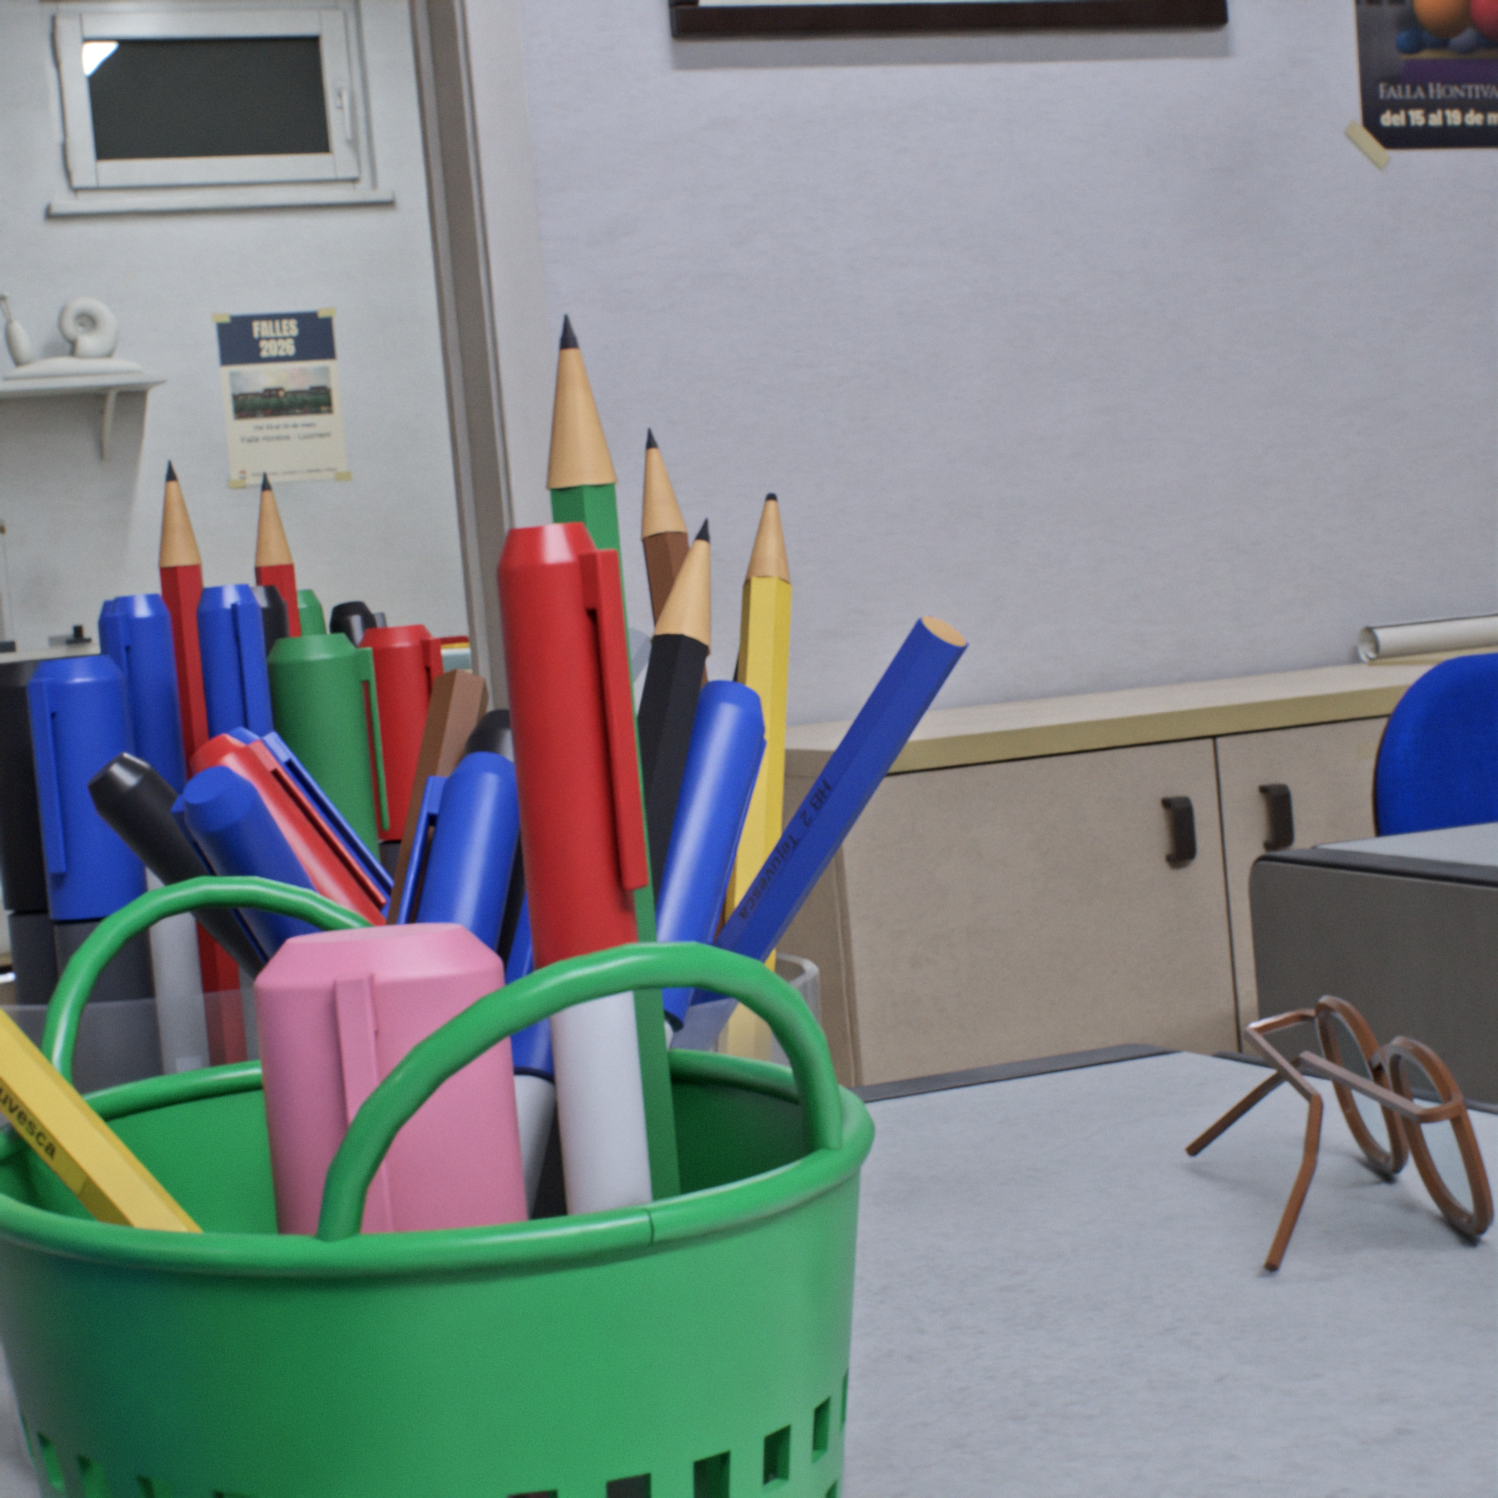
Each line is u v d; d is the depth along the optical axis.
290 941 0.318
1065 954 2.681
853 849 2.603
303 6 7.760
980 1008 2.650
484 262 2.952
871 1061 2.612
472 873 0.397
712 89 3.037
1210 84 3.249
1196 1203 0.681
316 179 7.762
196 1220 0.405
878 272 3.108
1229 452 3.265
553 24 2.974
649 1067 0.345
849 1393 0.549
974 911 2.647
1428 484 3.360
